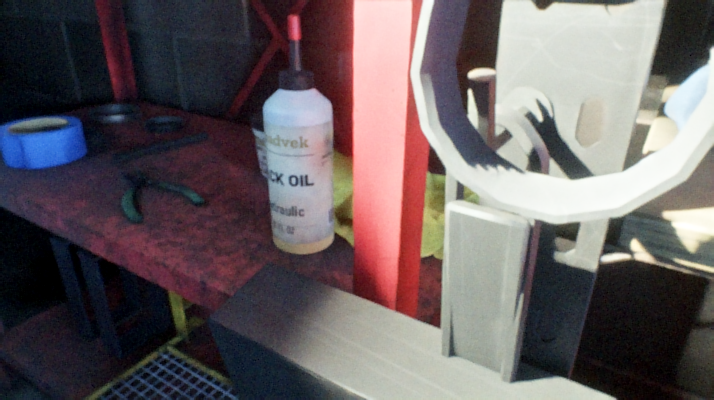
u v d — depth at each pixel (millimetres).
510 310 213
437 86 135
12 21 1284
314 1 774
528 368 243
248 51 885
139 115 952
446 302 233
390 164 297
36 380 884
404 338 265
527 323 245
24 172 698
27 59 1314
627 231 213
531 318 242
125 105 984
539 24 192
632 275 664
